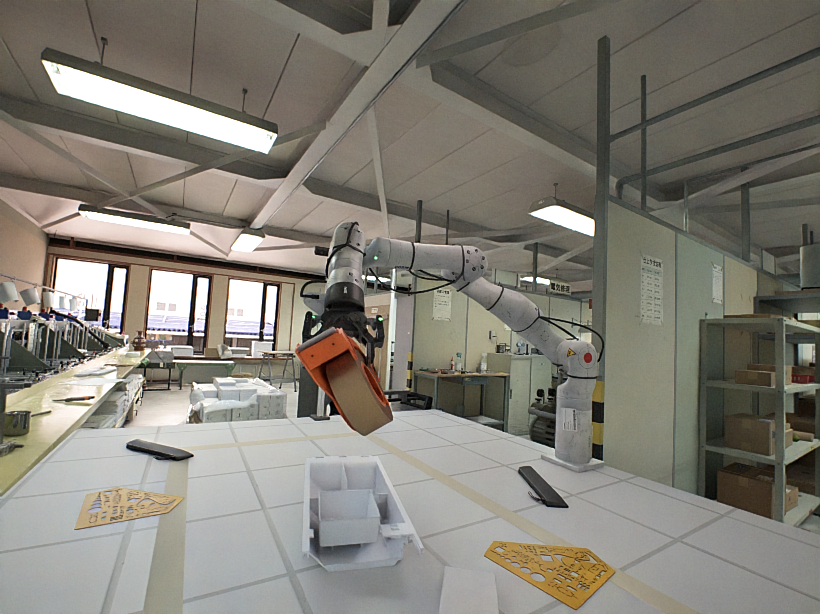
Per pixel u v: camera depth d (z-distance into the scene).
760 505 2.322
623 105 2.645
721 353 2.859
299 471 0.849
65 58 2.027
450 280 0.933
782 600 0.470
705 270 2.716
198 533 0.566
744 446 2.419
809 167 3.083
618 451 1.995
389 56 2.042
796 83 2.289
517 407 4.959
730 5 1.804
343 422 1.355
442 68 2.363
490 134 3.117
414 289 4.602
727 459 2.894
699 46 2.070
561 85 2.480
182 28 2.148
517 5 1.895
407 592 0.461
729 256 3.007
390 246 0.833
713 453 2.734
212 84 2.647
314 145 3.068
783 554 0.583
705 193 3.519
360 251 0.770
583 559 0.548
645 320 2.183
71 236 6.910
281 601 0.432
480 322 5.198
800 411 3.442
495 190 4.265
